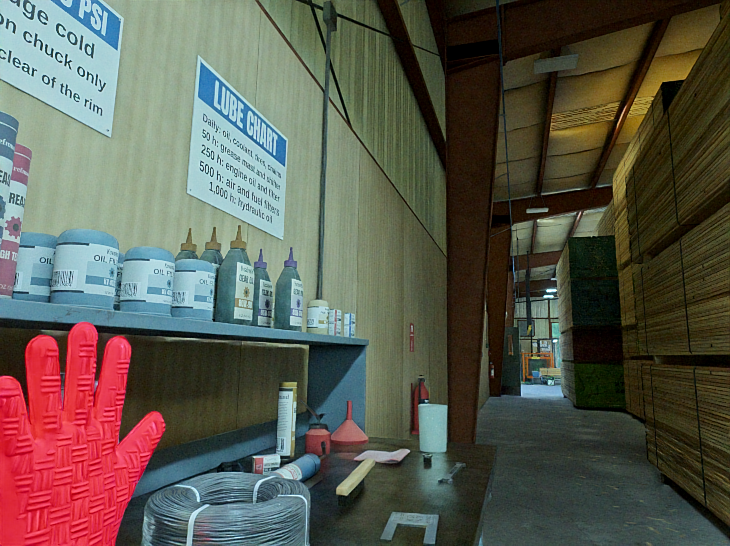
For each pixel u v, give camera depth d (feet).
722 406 10.973
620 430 27.311
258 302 4.719
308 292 7.184
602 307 38.065
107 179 3.687
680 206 13.144
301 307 4.808
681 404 13.803
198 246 4.721
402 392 12.719
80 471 1.396
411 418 13.560
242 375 5.407
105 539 1.454
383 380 10.982
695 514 12.741
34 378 1.331
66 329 2.912
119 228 3.785
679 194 13.170
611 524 11.856
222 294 3.815
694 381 12.652
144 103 4.083
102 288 2.576
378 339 10.690
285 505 2.090
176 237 4.418
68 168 3.367
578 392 37.732
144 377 3.990
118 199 3.784
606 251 39.047
